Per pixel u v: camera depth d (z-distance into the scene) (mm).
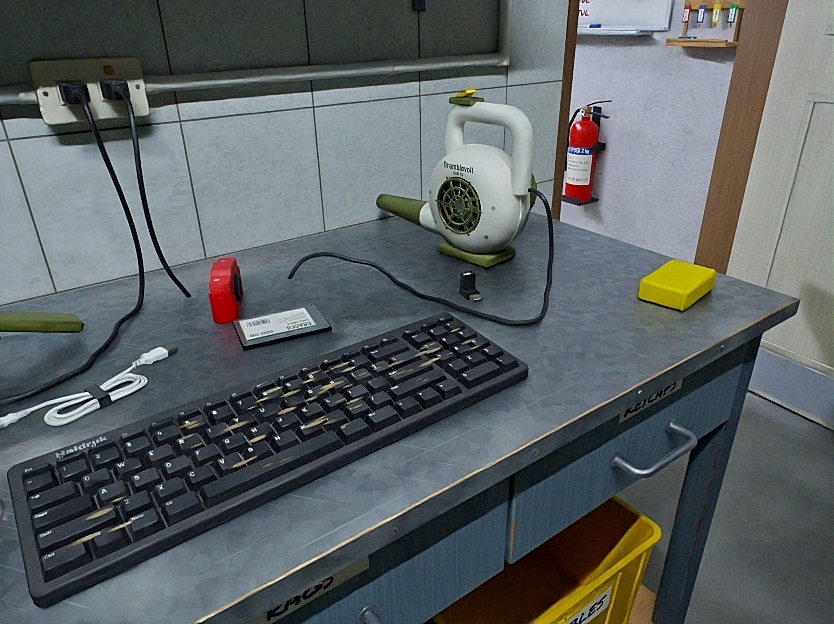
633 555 886
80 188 768
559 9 1125
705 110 2030
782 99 1625
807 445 1702
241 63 828
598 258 872
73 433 525
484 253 854
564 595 1082
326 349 649
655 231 2317
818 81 1543
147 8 741
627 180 2358
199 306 750
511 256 870
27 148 720
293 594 397
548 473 575
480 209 815
